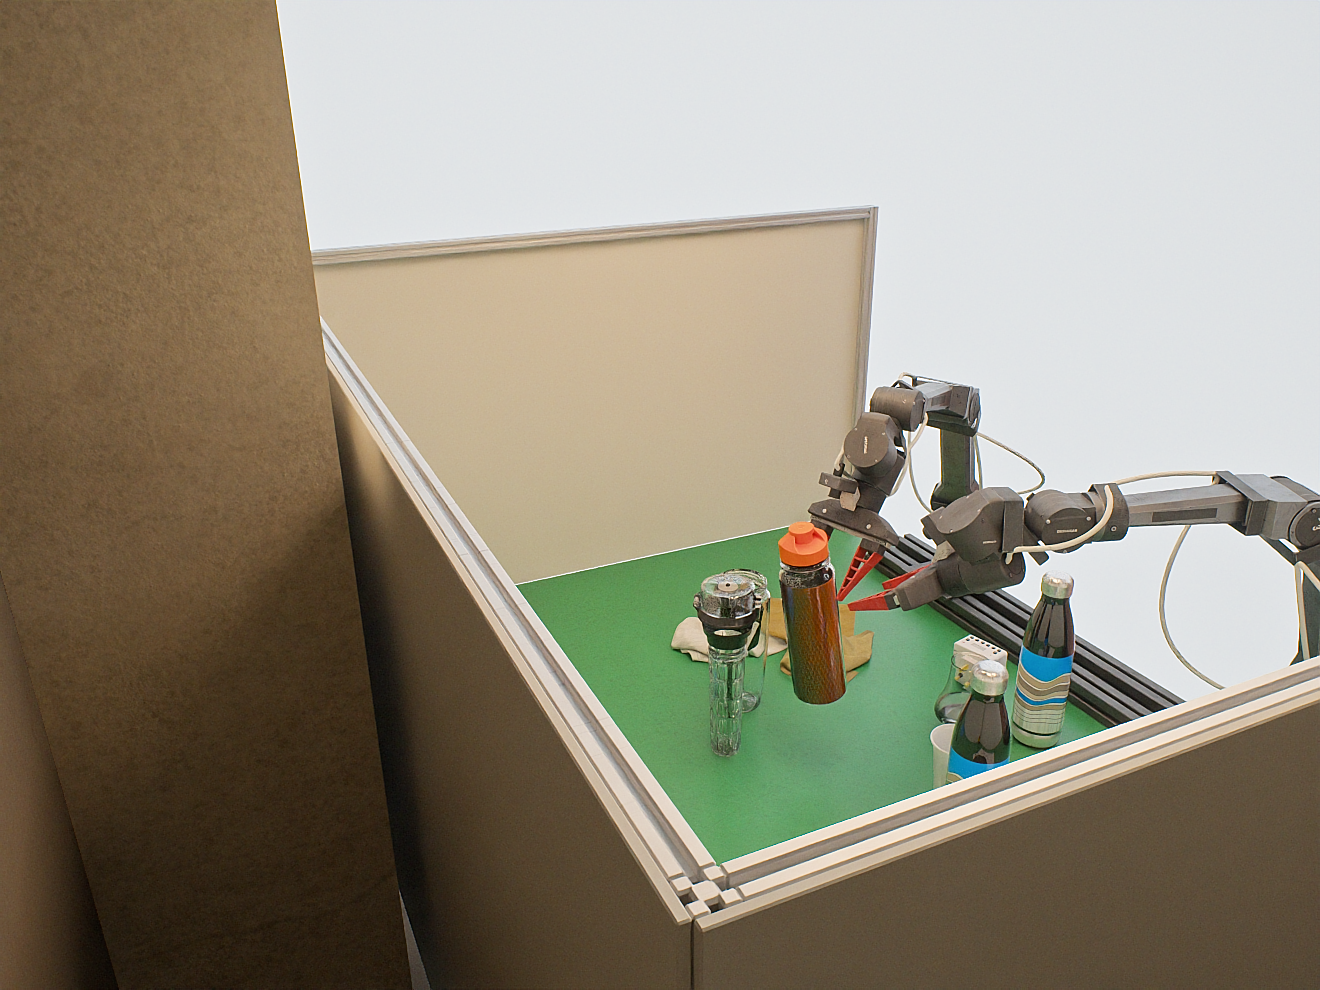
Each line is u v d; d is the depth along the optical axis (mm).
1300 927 537
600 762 432
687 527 2096
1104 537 1140
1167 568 1214
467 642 600
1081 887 437
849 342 2107
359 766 881
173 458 731
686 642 1726
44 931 628
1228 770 454
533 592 1945
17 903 576
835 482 1326
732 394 2032
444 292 1727
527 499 1923
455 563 605
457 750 696
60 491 706
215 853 850
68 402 690
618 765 438
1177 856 461
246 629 797
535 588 1959
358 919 934
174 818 824
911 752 1485
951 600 1814
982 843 397
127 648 762
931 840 387
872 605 1233
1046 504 1139
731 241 1917
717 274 1928
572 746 443
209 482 747
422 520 667
